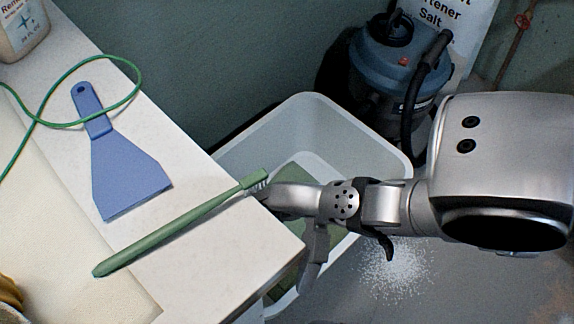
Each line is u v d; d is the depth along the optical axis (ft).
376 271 4.213
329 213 1.614
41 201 1.317
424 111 4.581
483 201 0.495
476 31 4.695
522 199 0.454
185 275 1.207
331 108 4.246
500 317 3.904
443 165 0.547
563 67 4.698
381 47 4.206
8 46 1.618
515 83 5.449
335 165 4.681
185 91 3.685
